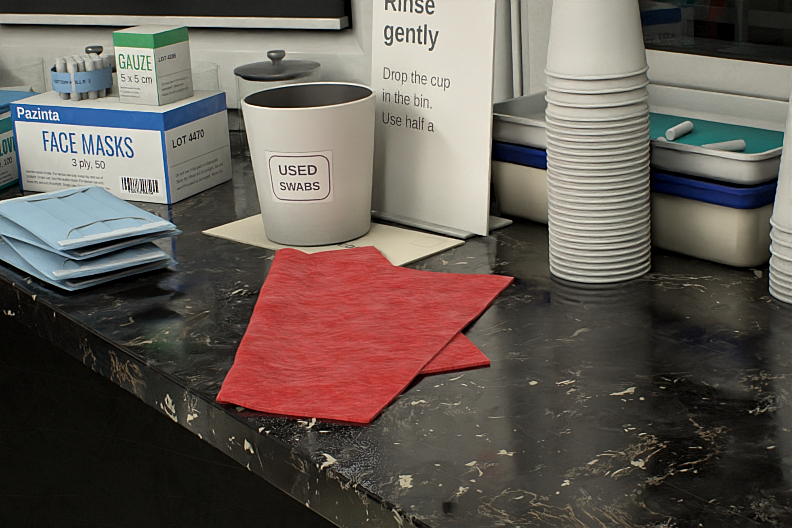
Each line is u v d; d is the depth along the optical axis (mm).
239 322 1211
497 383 1064
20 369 1908
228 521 1844
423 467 942
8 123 1658
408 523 881
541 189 1406
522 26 1668
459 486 915
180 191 1570
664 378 1057
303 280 1277
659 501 883
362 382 1068
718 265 1283
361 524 926
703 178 1331
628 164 1233
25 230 1373
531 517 872
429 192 1430
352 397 1047
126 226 1325
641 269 1265
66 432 1911
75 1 1897
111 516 1921
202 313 1236
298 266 1307
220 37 1834
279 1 1785
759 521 854
